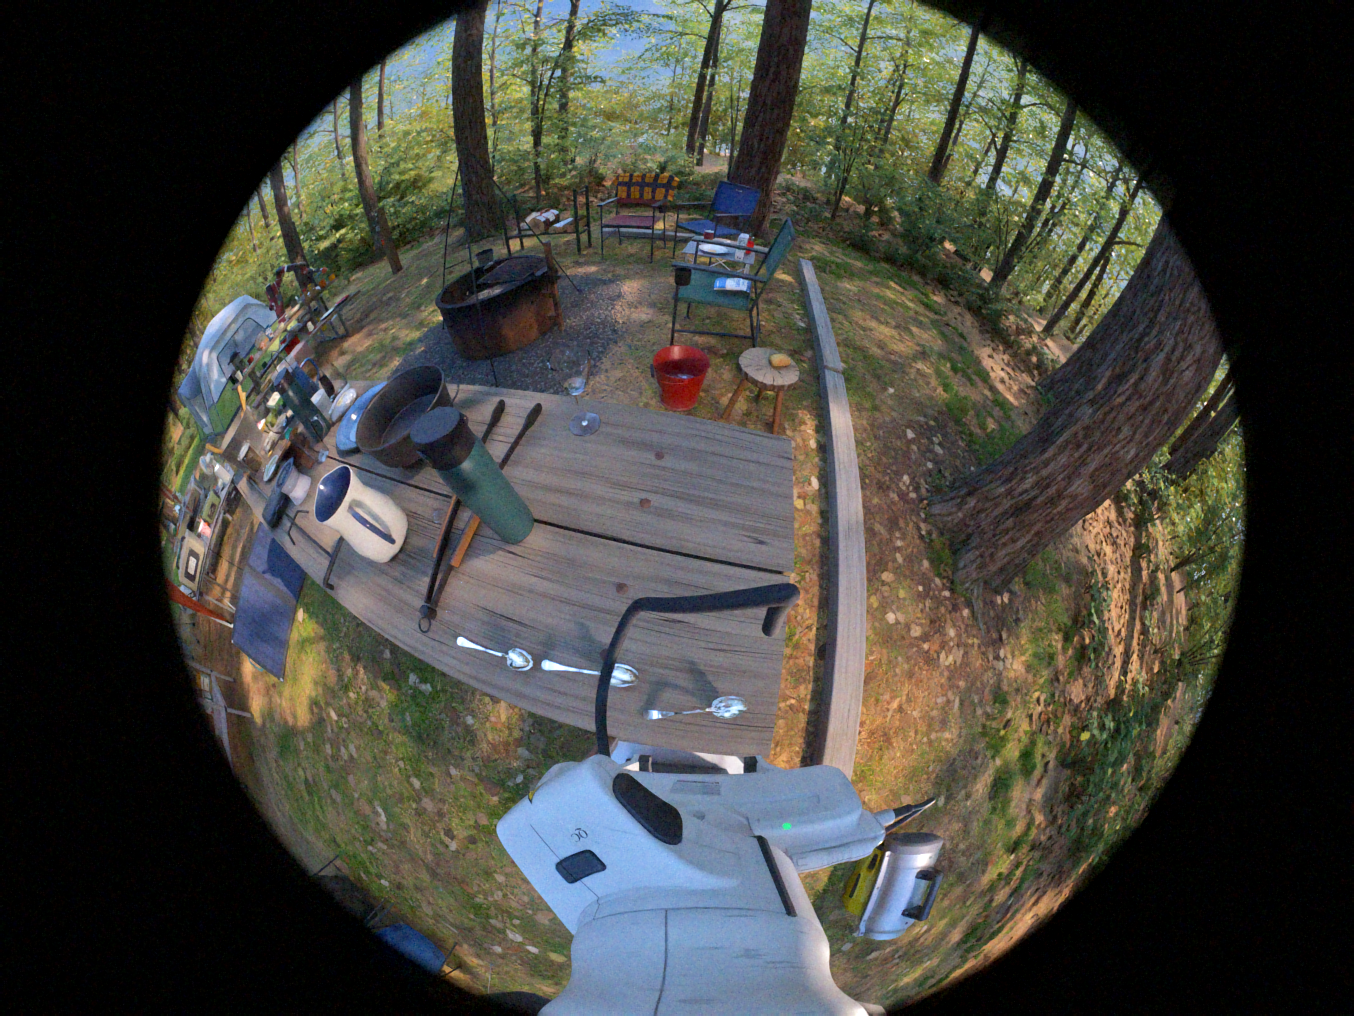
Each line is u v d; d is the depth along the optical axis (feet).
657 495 1.657
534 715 2.923
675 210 13.615
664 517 1.601
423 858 1.261
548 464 1.668
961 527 4.488
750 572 1.513
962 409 6.941
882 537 4.675
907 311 10.069
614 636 0.386
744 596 0.242
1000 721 3.150
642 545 1.544
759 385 4.354
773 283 8.868
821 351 6.515
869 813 0.368
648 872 0.176
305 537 1.119
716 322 7.056
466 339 5.132
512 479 1.594
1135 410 1.238
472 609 1.234
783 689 3.448
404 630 1.095
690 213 13.102
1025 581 4.566
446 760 2.322
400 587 1.192
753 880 0.178
